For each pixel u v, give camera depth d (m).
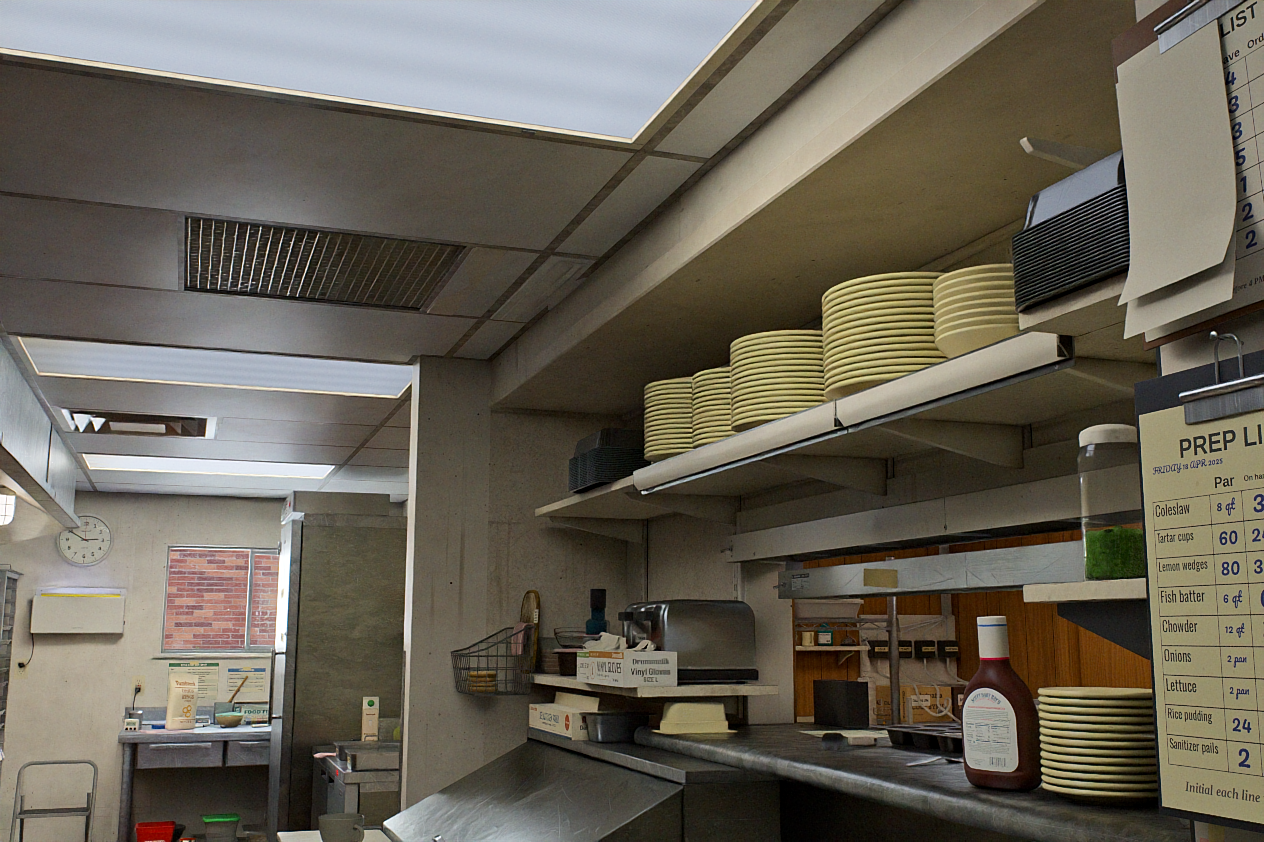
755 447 2.160
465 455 3.704
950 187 1.912
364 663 6.022
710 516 3.030
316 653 5.953
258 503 7.571
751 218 2.038
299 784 5.833
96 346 3.615
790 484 2.812
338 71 1.845
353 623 6.034
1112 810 1.520
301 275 2.899
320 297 3.092
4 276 2.889
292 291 3.047
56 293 3.030
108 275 2.871
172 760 6.526
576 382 3.397
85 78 1.858
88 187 2.304
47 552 7.129
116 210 2.435
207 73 1.852
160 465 6.170
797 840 2.681
